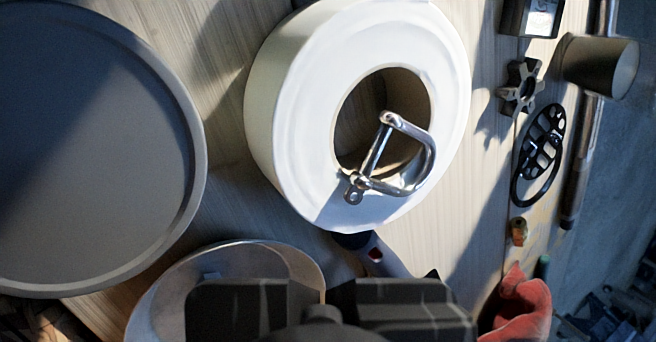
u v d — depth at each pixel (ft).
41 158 0.370
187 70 0.661
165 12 0.600
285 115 0.611
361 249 0.958
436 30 0.694
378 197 0.816
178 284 0.799
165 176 0.453
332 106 0.652
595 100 1.407
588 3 1.210
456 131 0.852
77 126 0.377
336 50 0.606
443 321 0.284
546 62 1.217
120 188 0.430
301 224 0.963
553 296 2.434
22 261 0.400
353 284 0.341
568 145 1.565
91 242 0.438
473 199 1.336
